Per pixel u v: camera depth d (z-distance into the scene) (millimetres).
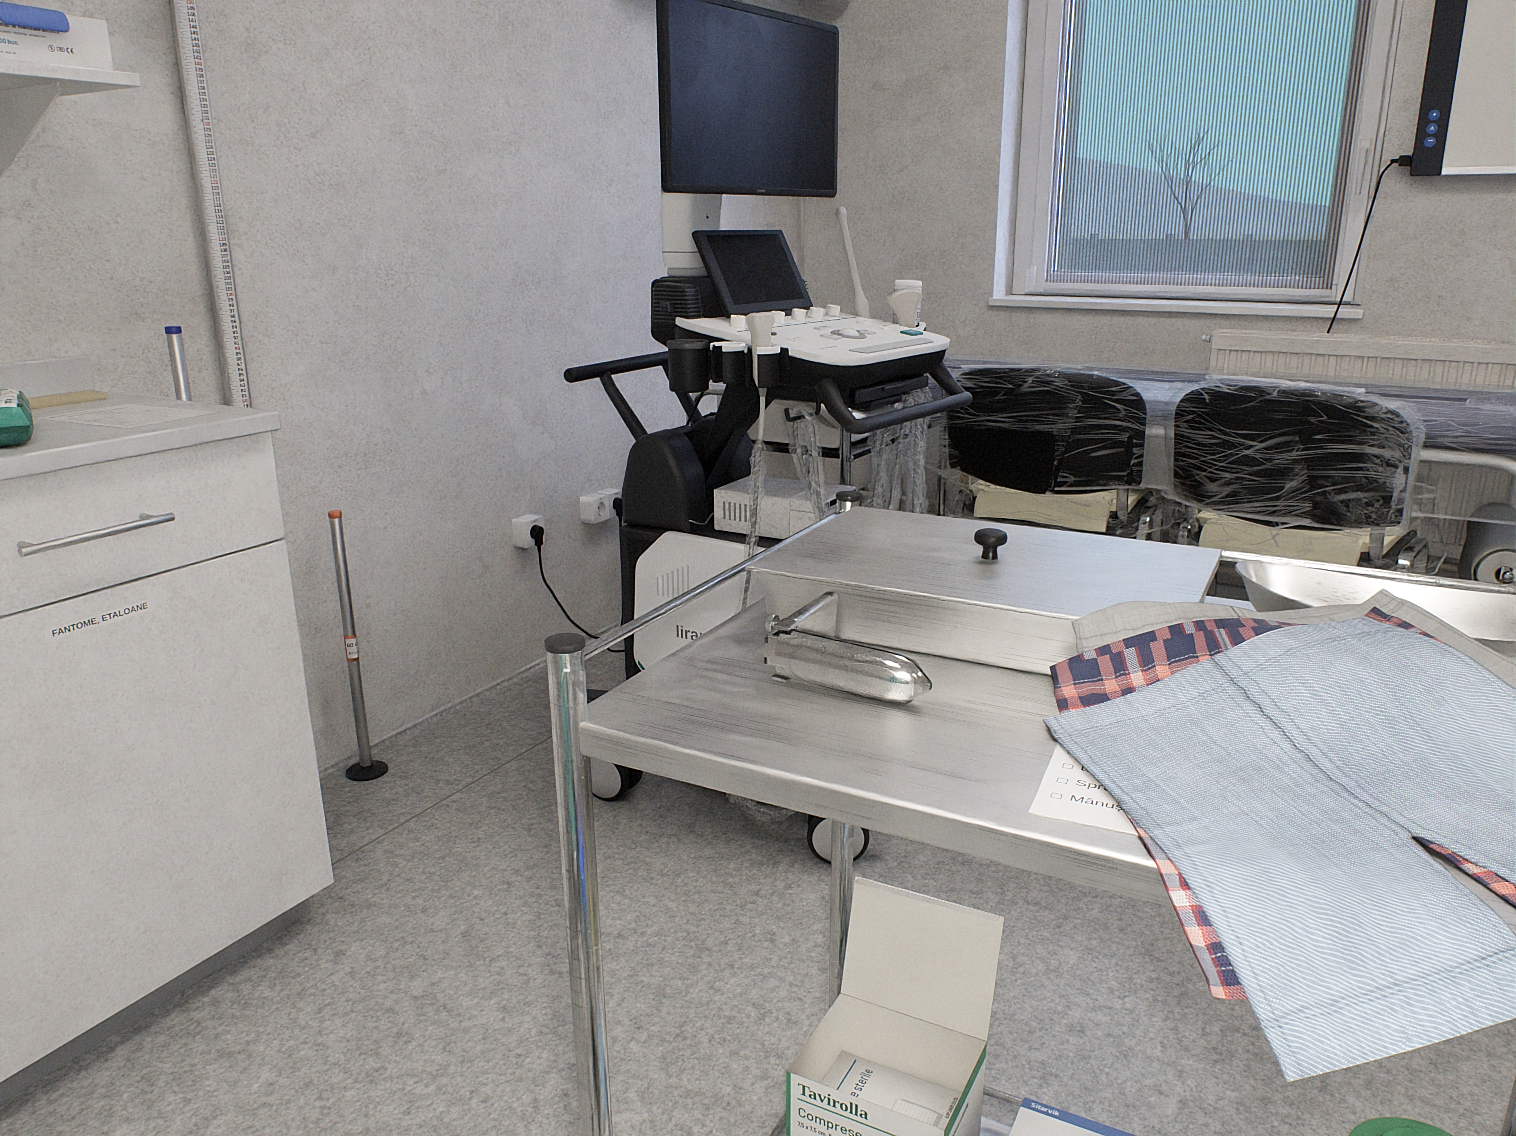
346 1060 1603
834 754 612
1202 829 519
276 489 1685
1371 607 689
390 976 1785
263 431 1630
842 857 1092
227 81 2018
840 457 2457
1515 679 590
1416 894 468
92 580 1459
